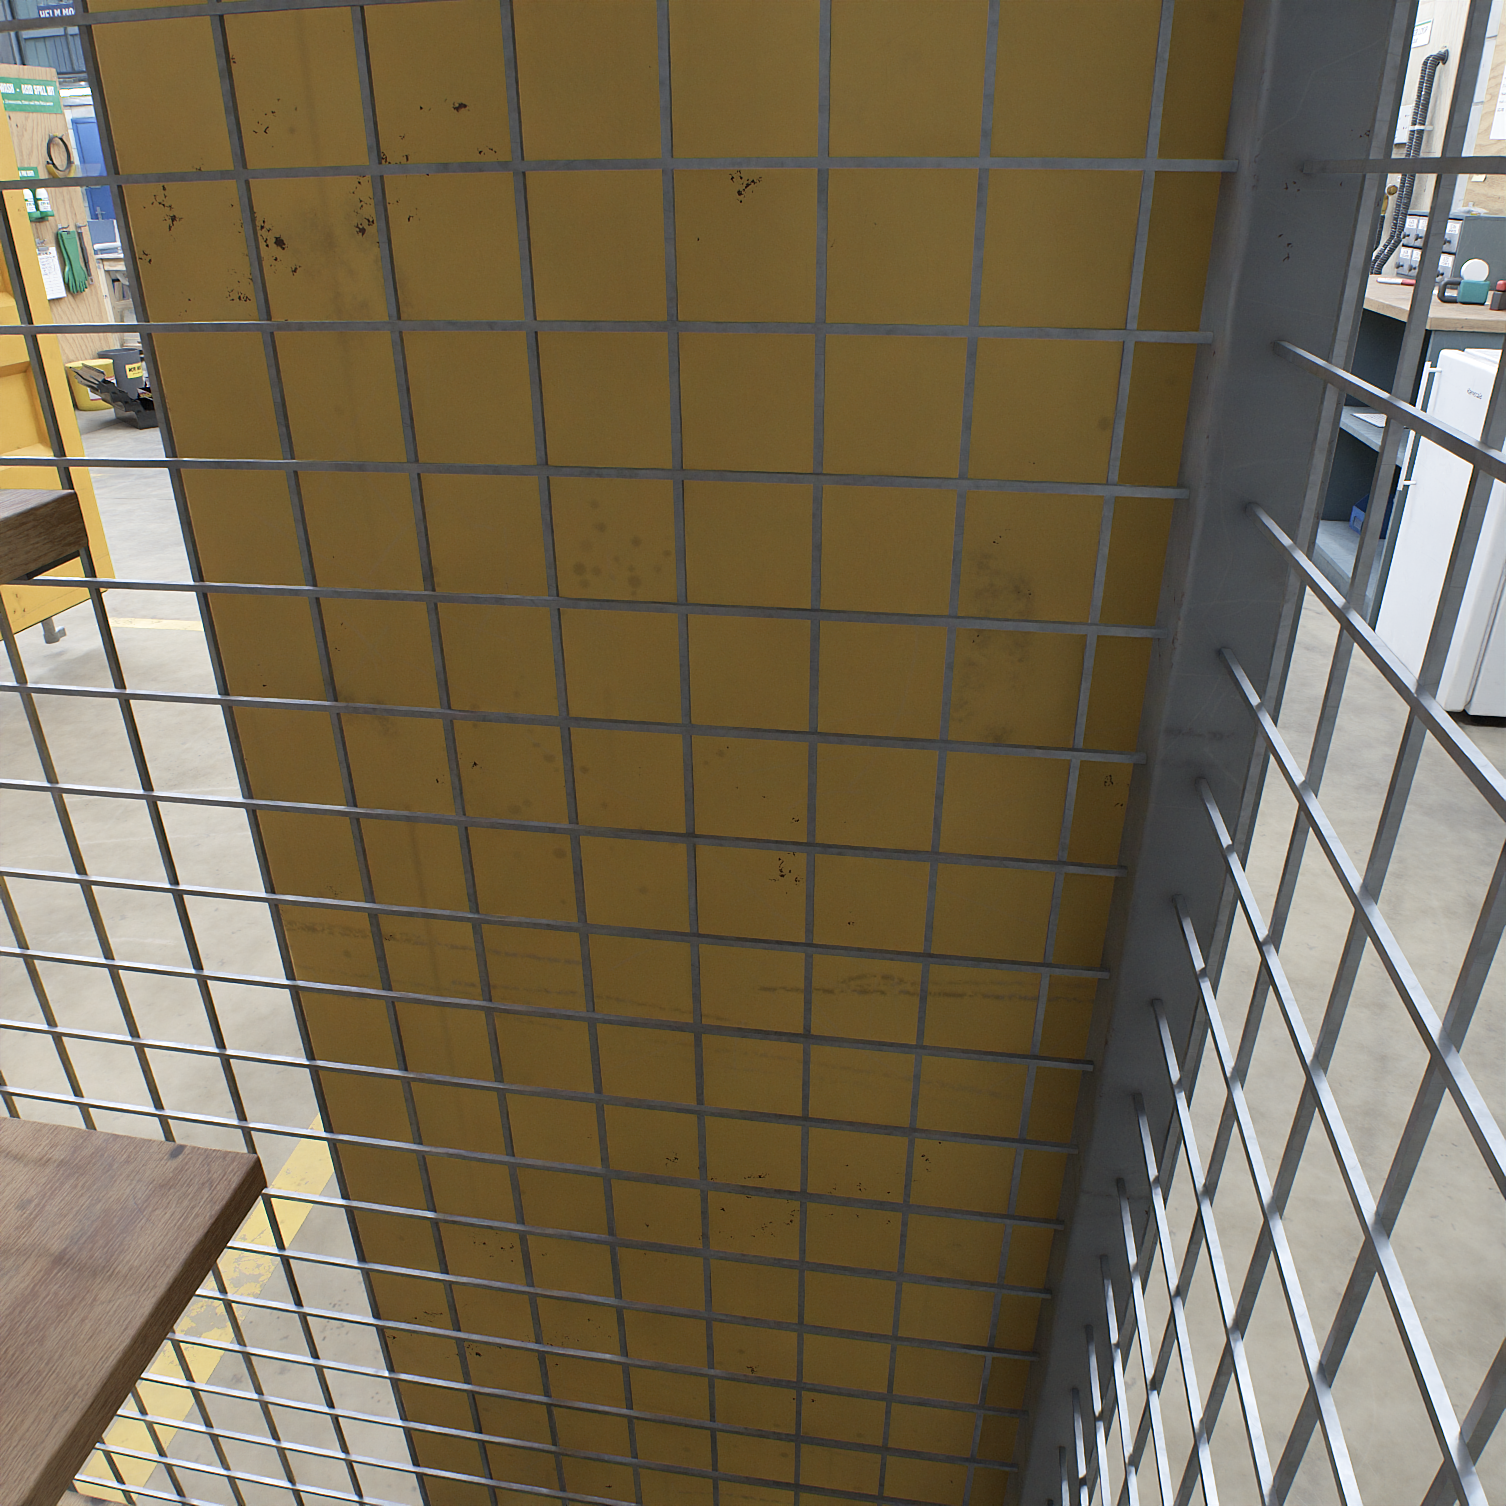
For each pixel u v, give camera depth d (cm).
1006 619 41.0
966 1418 69.7
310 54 40.8
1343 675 28.5
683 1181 56.2
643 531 47.2
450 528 48.4
